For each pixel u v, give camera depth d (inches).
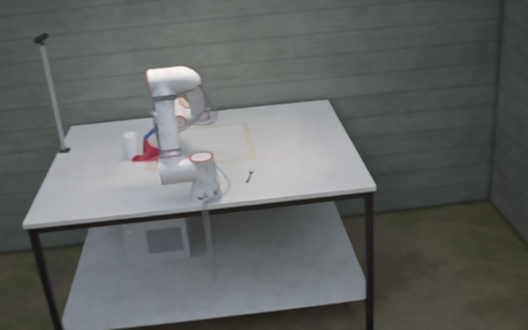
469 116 176.47
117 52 160.52
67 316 136.69
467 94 173.76
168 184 130.03
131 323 133.17
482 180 185.08
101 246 162.26
